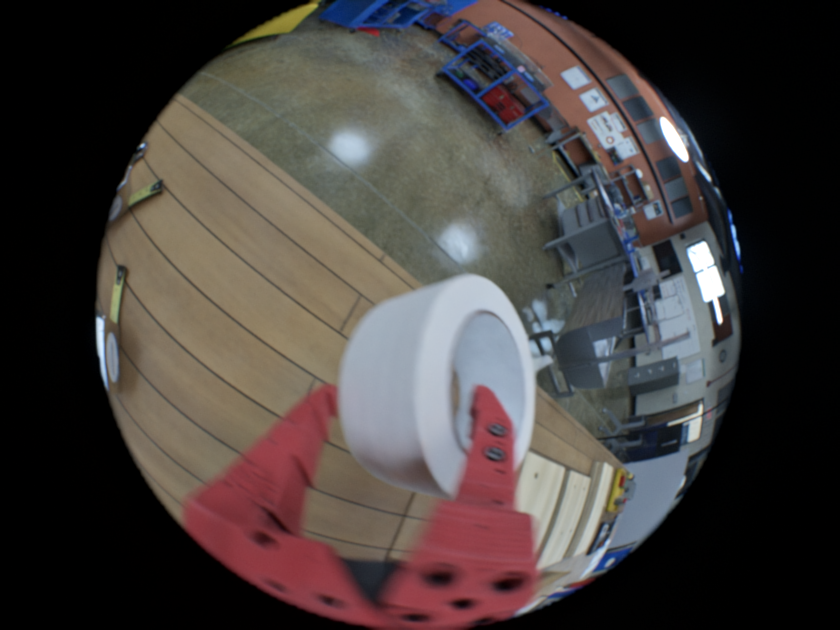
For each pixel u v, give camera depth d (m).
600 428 2.849
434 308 0.091
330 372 0.214
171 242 0.148
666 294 5.271
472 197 2.156
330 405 0.089
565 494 0.368
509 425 0.073
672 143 2.512
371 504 0.197
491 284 0.127
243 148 0.201
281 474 0.051
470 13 3.221
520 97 5.019
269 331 0.191
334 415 0.091
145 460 0.082
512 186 2.786
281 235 0.215
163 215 0.142
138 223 0.122
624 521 0.824
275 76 1.222
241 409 0.161
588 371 1.549
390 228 1.517
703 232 4.434
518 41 3.639
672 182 4.447
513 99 2.916
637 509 0.812
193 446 0.126
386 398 0.084
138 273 0.122
